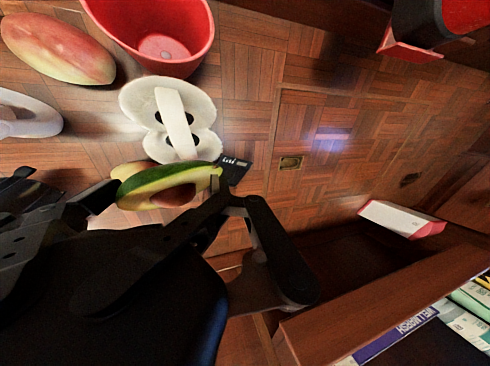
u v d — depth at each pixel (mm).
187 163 105
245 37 229
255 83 267
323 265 498
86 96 211
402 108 412
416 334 329
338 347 225
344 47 280
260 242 54
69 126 223
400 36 156
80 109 216
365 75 324
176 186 111
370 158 492
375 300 288
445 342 317
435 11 129
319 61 280
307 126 350
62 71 155
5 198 172
